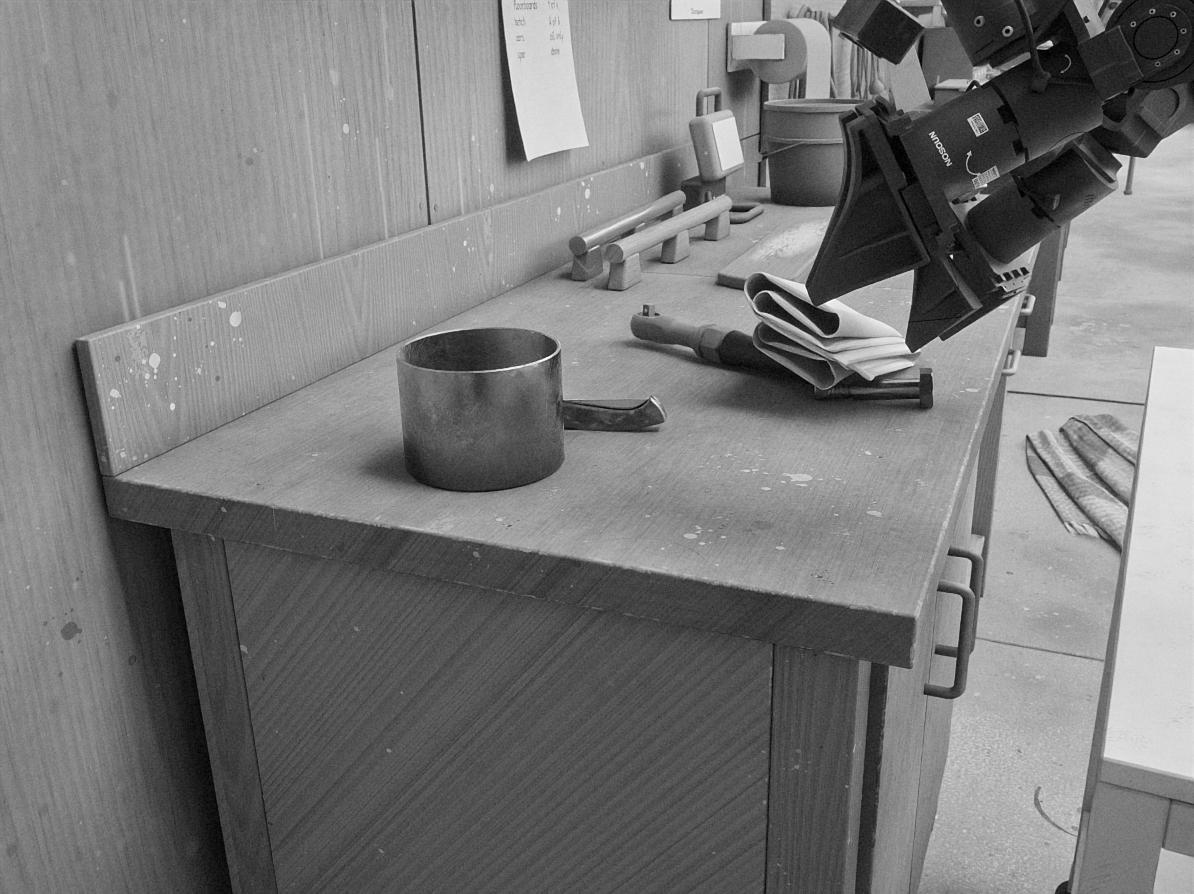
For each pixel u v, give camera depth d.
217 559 0.989
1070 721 2.036
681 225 1.715
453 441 0.885
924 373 1.051
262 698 1.026
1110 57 0.641
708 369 1.197
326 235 1.210
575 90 1.699
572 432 1.024
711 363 1.217
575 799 0.915
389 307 1.300
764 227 1.992
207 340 1.031
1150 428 1.055
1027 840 1.747
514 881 0.975
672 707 0.845
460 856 0.991
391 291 1.300
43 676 0.931
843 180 0.748
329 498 0.895
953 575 1.352
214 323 1.037
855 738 0.798
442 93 1.389
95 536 0.964
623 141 1.942
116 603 0.995
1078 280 5.322
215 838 1.158
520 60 1.545
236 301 1.061
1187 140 10.708
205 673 1.046
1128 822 0.599
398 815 1.006
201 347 1.025
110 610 0.990
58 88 0.877
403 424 0.923
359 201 1.257
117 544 0.988
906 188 0.704
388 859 1.031
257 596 0.984
